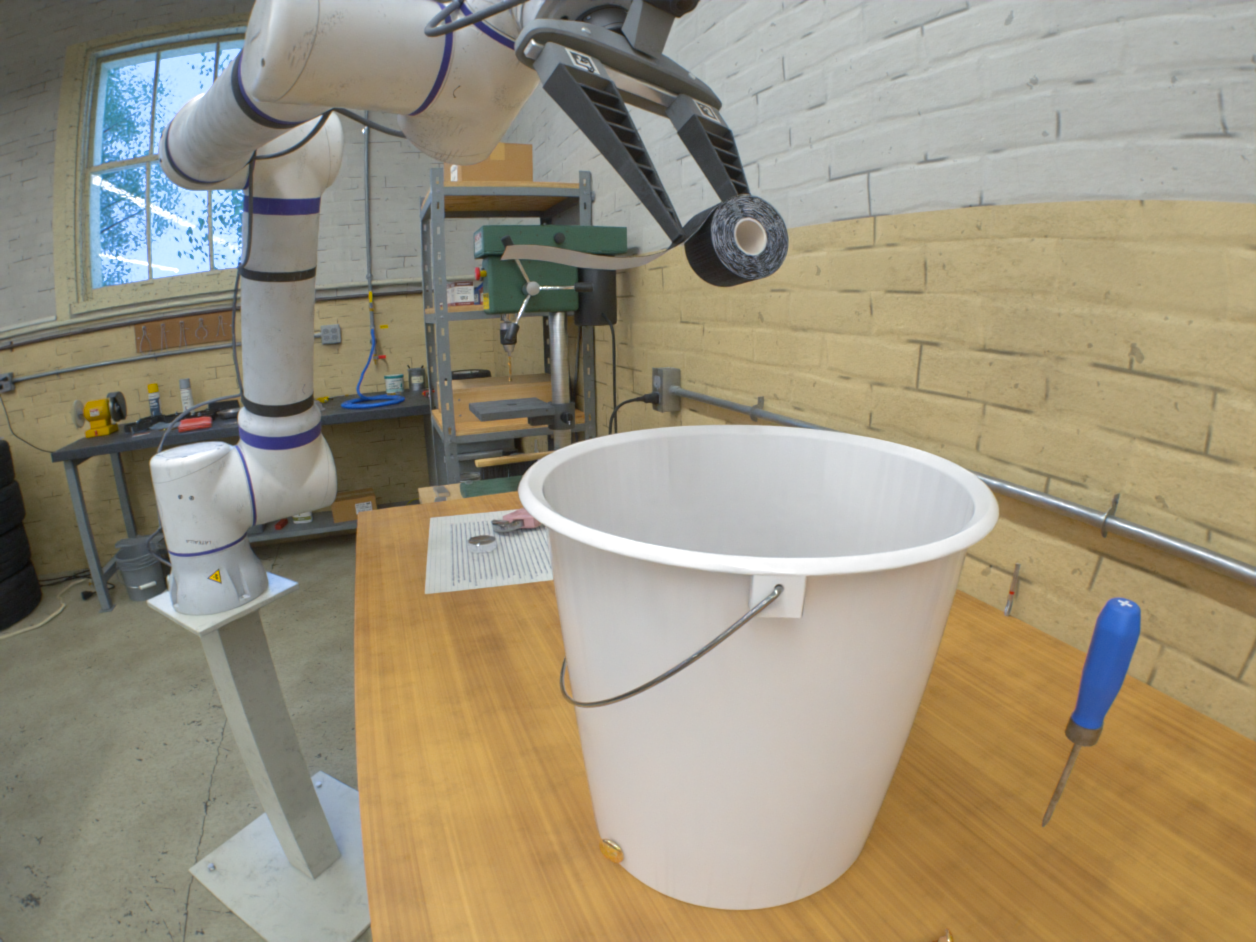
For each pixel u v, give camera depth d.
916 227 0.743
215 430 2.411
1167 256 0.440
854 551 0.454
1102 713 0.314
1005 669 0.570
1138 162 0.441
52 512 2.690
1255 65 0.281
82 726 1.573
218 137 0.503
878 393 0.867
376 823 0.401
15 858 0.955
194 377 2.911
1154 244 0.450
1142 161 0.436
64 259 2.398
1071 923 0.273
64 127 2.167
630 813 0.336
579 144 1.864
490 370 3.591
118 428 2.621
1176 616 0.475
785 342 1.058
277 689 1.110
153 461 0.887
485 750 0.492
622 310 1.713
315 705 1.888
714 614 0.256
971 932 0.290
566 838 0.399
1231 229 0.368
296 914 1.074
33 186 2.189
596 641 0.304
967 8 0.566
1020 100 0.547
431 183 1.620
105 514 2.846
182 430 2.374
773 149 0.990
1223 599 0.424
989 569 0.712
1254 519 0.391
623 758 0.321
